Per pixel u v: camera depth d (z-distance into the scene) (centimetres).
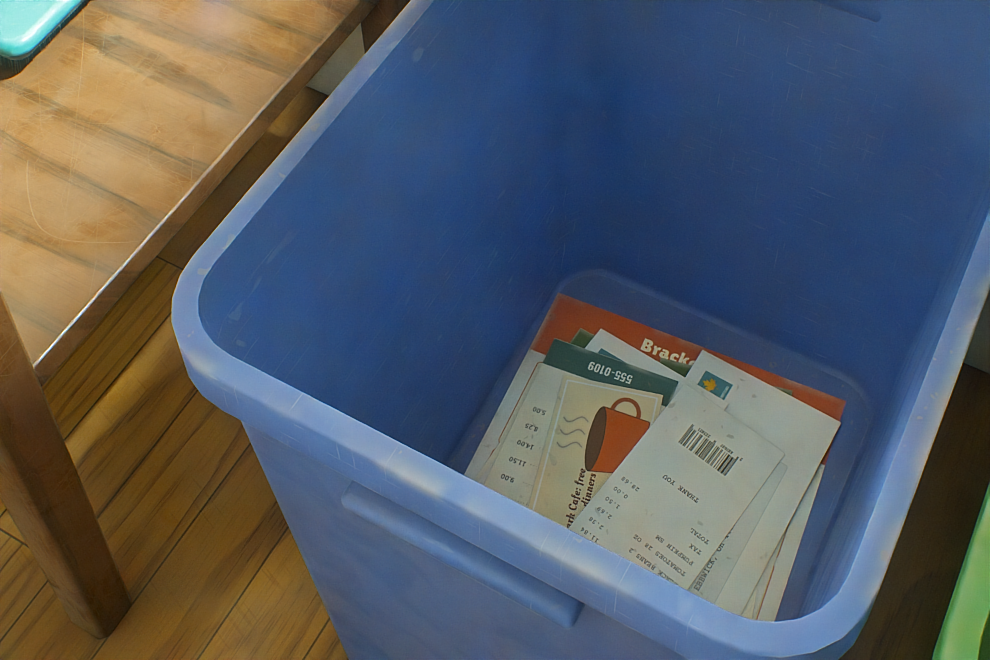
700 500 81.2
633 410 85.3
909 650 76.2
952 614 44.5
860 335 84.8
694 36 77.2
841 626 44.2
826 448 83.6
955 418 85.9
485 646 59.8
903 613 77.6
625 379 86.9
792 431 84.4
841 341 86.0
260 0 80.8
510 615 55.3
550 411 85.6
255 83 76.2
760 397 86.0
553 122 83.0
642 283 92.3
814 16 72.3
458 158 72.2
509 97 75.9
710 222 85.5
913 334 79.4
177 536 81.4
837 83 74.2
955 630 44.1
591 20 79.8
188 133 73.8
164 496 83.1
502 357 87.3
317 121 59.5
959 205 73.5
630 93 82.4
